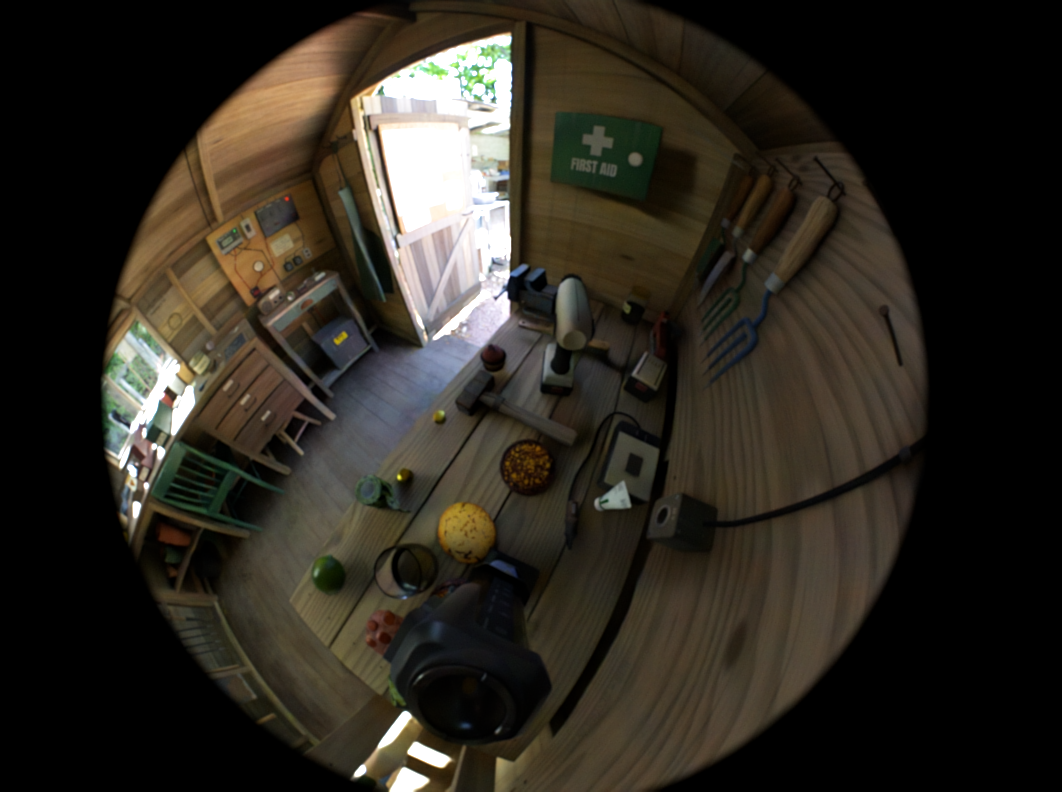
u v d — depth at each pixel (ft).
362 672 0.602
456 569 1.039
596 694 0.480
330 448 4.229
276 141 1.133
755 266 0.768
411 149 2.649
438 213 4.132
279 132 1.017
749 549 0.398
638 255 2.088
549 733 0.436
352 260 4.656
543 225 2.346
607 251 2.237
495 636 0.201
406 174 2.927
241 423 2.488
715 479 0.723
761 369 0.644
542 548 1.116
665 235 1.770
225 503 2.686
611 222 1.961
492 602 0.357
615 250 2.181
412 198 3.363
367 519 1.149
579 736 0.314
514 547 1.118
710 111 0.604
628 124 0.926
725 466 0.694
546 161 1.728
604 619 0.878
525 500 1.270
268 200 2.097
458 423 1.554
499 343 2.026
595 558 1.079
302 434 4.363
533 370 1.849
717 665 0.227
